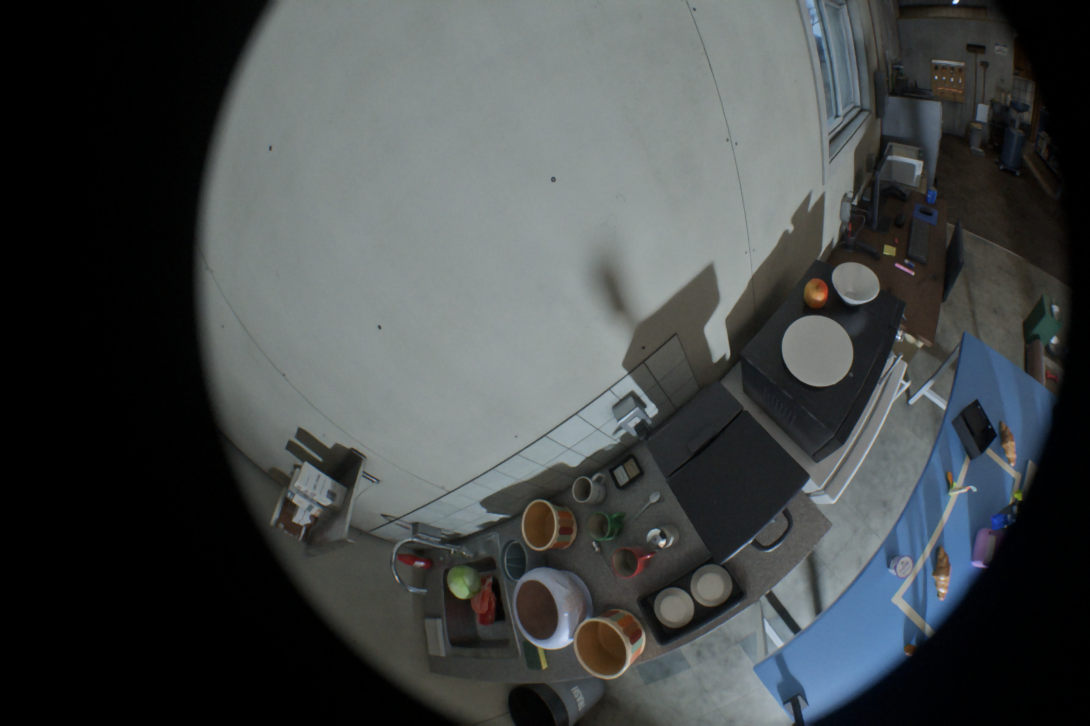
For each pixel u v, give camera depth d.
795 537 0.297
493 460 0.455
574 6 0.229
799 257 0.811
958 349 0.358
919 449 0.484
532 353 0.410
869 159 1.040
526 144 0.288
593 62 0.281
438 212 0.257
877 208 0.782
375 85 0.140
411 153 0.209
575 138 0.317
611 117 0.328
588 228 0.380
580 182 0.346
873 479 0.587
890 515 0.390
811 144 0.615
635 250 0.437
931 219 0.692
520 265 0.347
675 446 0.369
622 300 0.464
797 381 0.441
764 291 0.739
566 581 0.325
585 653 0.163
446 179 0.249
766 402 0.569
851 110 0.953
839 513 0.589
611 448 0.648
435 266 0.278
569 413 0.511
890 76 1.152
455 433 0.379
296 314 0.133
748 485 0.264
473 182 0.271
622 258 0.430
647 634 0.224
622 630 0.207
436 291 0.289
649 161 0.386
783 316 0.583
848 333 0.436
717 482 0.290
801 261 0.835
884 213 0.968
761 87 0.436
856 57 0.769
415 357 0.295
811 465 0.438
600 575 0.387
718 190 0.481
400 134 0.190
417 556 0.371
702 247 0.516
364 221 0.195
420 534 0.356
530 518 0.508
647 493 0.558
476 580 0.385
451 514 0.449
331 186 0.145
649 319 0.517
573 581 0.347
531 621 0.236
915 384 0.716
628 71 0.309
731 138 0.449
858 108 0.942
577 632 0.204
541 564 0.420
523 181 0.306
